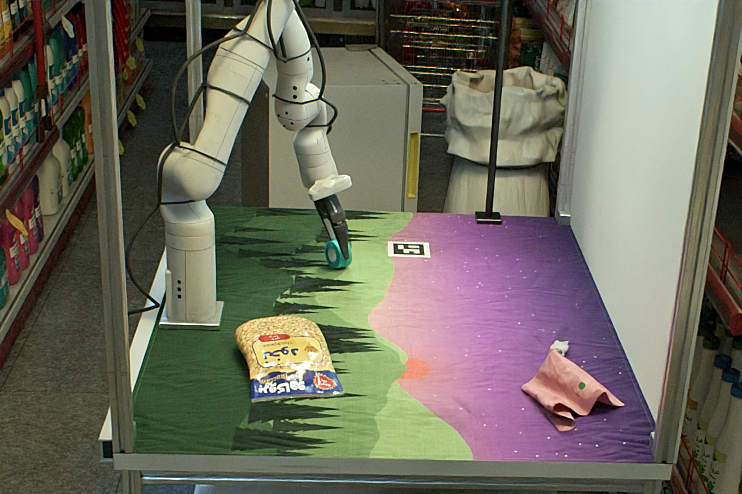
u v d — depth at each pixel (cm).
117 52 556.4
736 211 278.6
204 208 249.7
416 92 383.6
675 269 218.6
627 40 259.6
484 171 389.9
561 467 216.4
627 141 257.5
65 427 365.5
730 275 245.1
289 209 318.0
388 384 237.4
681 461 273.4
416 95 384.0
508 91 377.7
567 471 216.8
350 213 317.9
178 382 233.5
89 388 386.9
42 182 467.6
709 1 202.0
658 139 232.4
